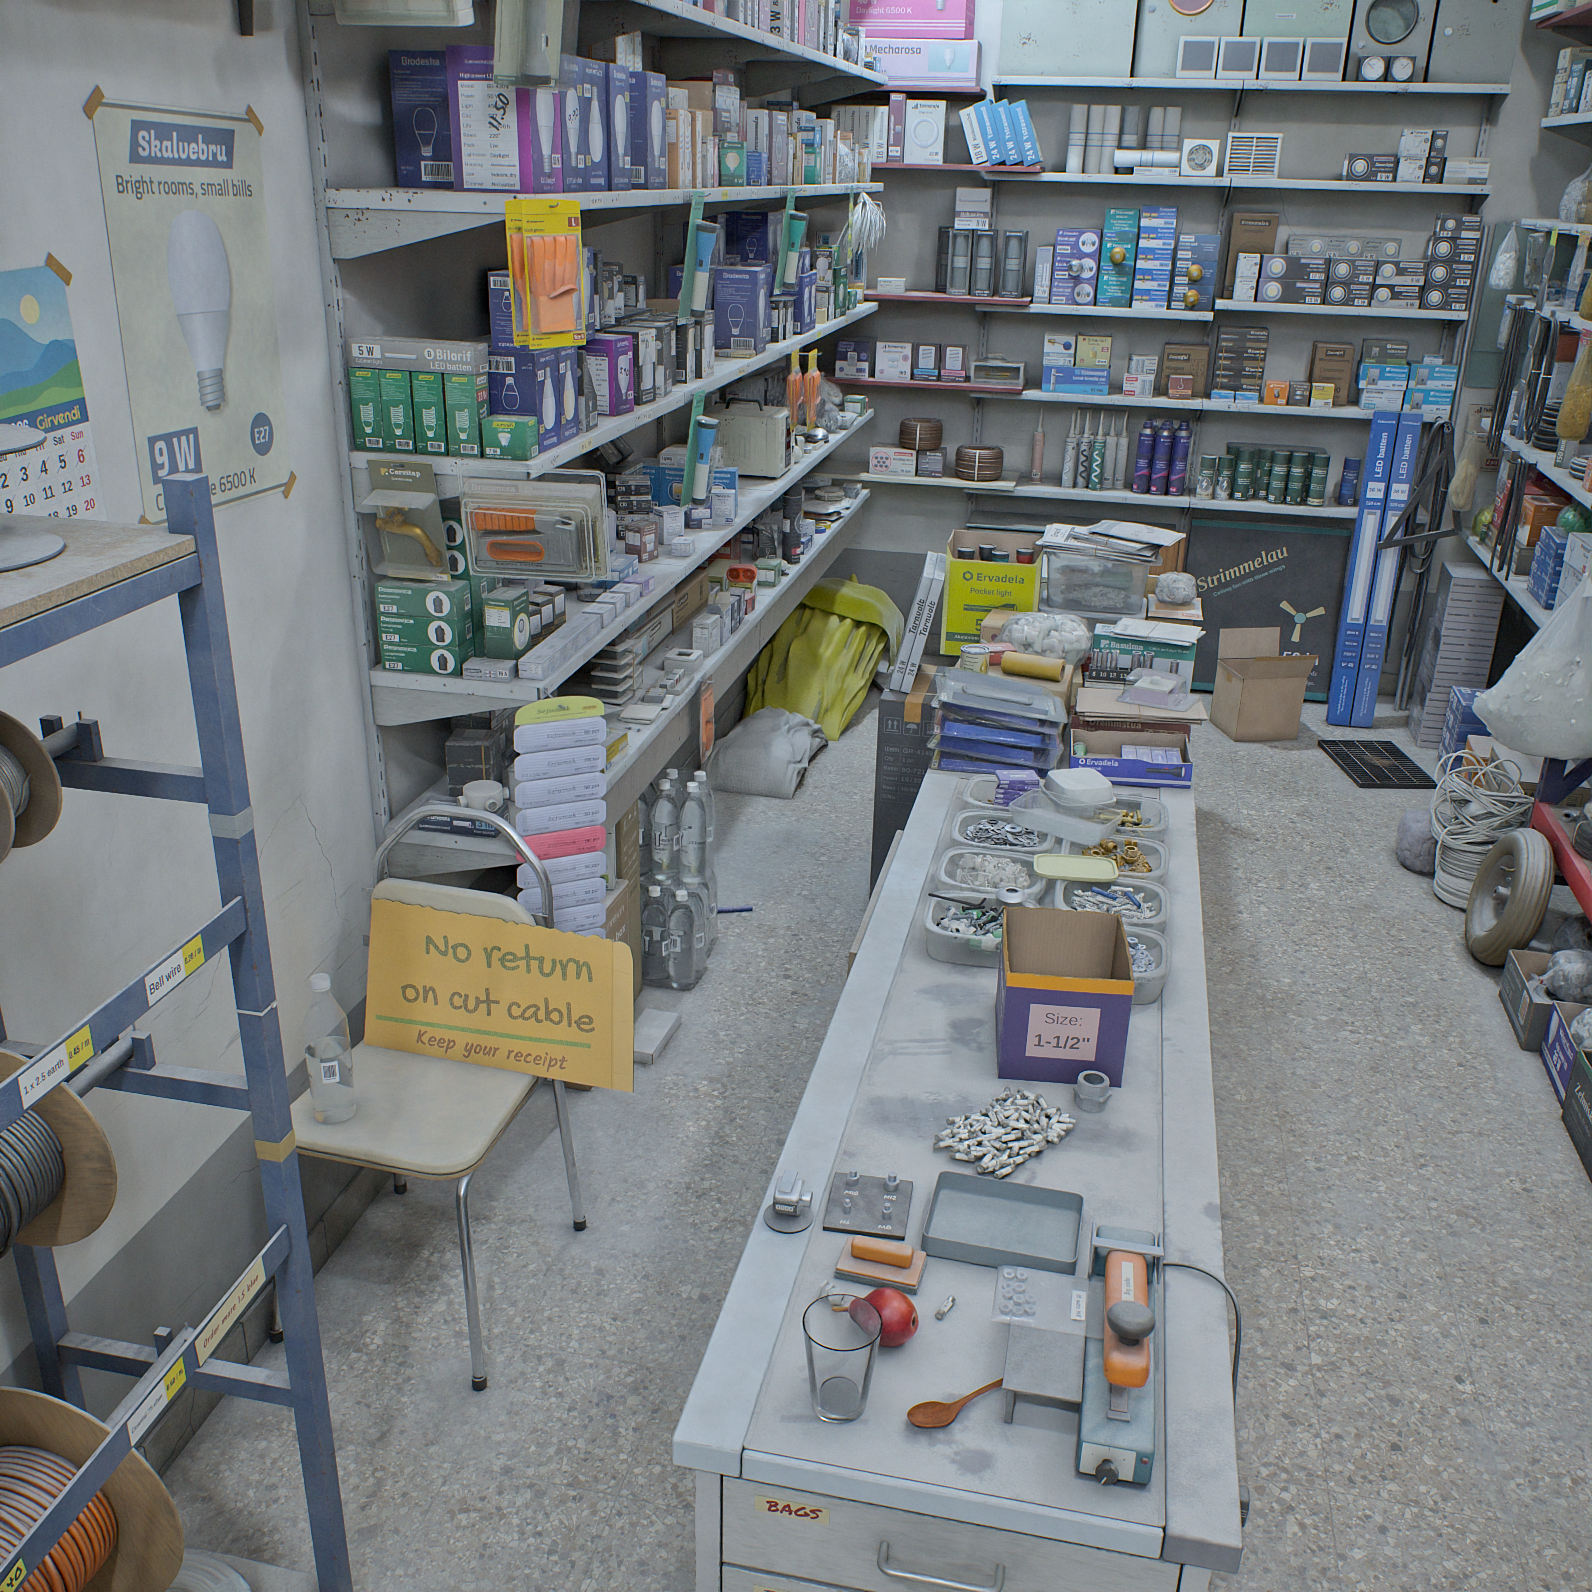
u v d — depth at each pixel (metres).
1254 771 5.775
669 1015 3.959
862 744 5.933
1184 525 6.583
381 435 2.794
